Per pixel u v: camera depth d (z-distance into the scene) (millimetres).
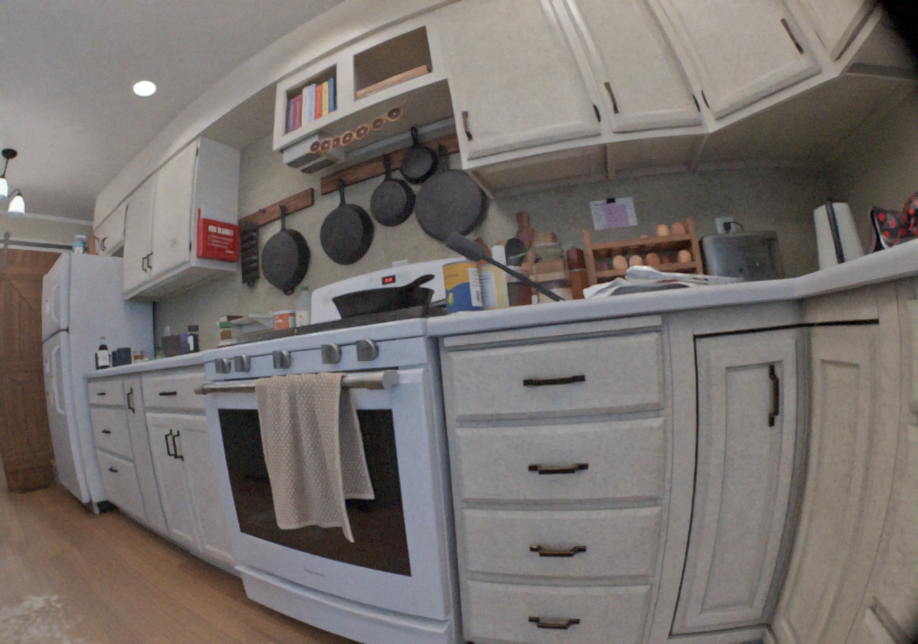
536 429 743
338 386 794
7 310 2068
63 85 1164
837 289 347
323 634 995
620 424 671
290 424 843
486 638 793
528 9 958
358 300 928
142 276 1969
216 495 1195
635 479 653
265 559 1037
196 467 1249
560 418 731
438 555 787
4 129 1195
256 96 1530
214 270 2005
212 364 1117
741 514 561
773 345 537
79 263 1848
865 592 221
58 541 1344
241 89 1550
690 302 588
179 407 1266
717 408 594
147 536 1623
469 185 1374
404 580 824
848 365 362
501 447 770
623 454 664
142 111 1675
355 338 868
